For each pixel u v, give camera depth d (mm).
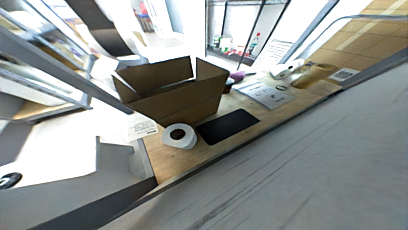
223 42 1145
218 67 249
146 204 302
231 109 458
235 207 90
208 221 89
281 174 104
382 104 149
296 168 101
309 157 108
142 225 157
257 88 536
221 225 77
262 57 1025
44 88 560
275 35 876
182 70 327
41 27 888
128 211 331
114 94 932
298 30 759
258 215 70
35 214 180
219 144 345
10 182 269
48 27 984
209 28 1453
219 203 109
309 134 182
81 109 803
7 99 670
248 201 89
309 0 644
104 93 335
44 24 993
